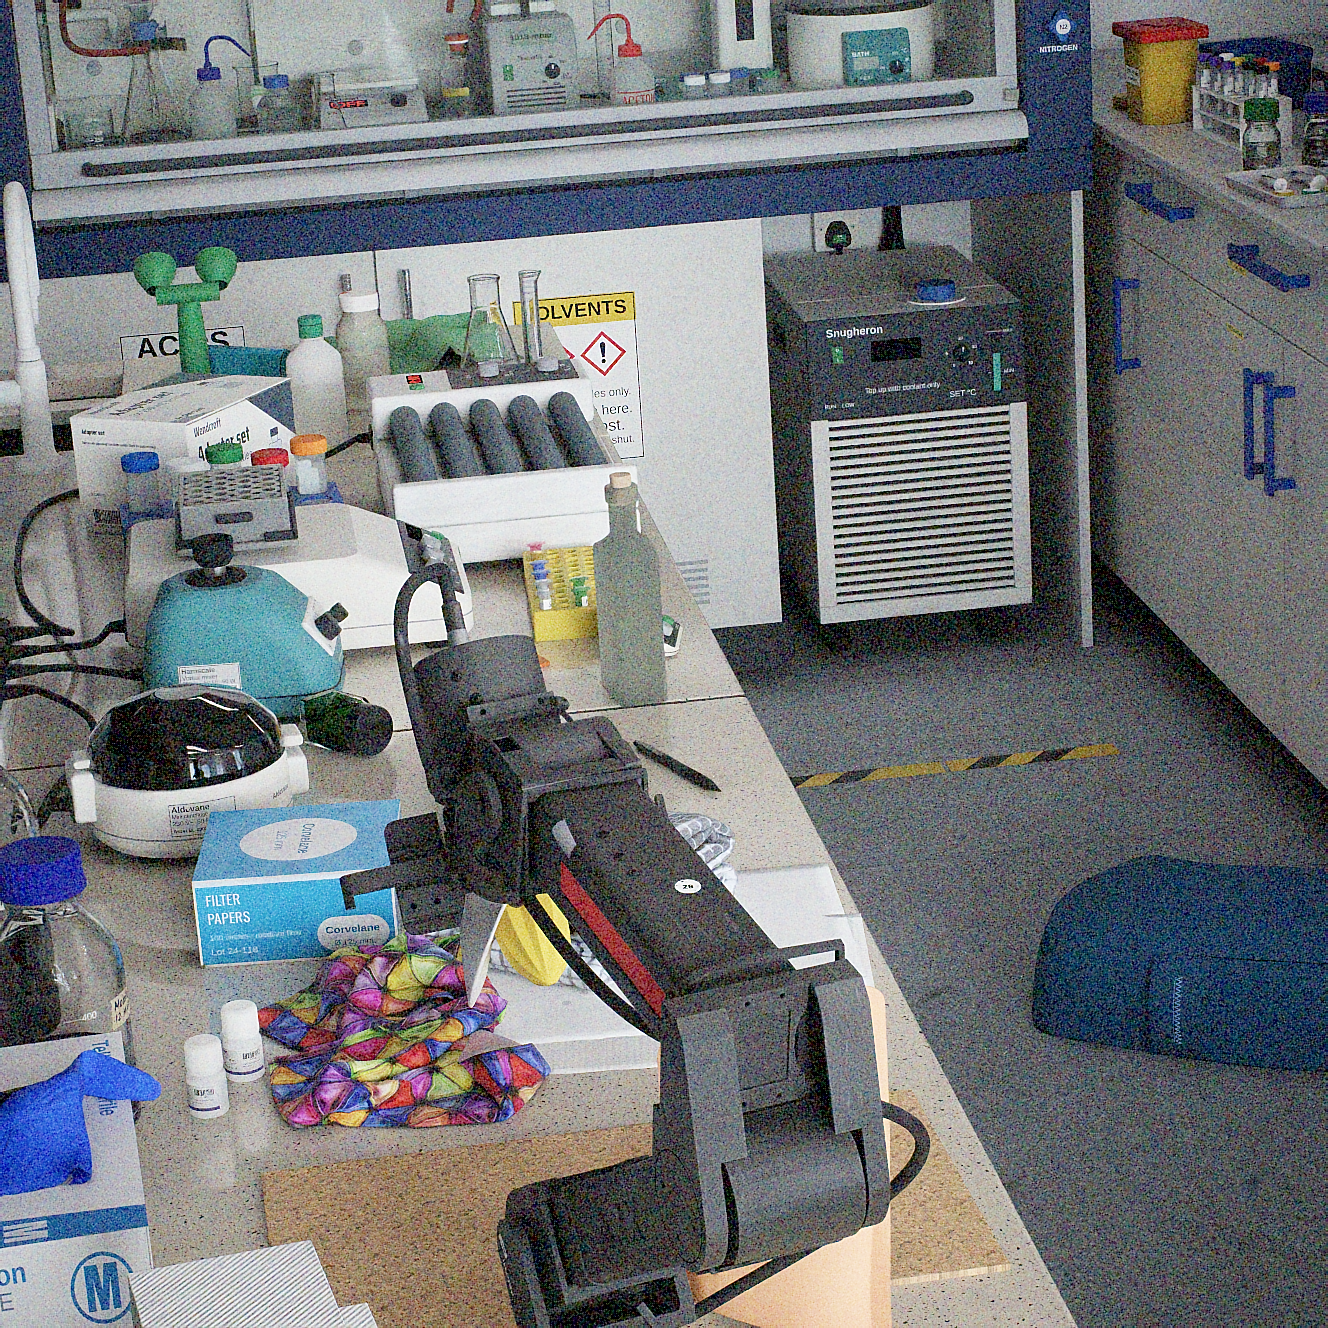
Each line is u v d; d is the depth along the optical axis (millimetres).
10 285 3595
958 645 5814
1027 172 5426
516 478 3135
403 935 2191
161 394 3429
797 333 5659
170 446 3315
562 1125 2016
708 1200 1373
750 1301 1754
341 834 2330
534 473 3142
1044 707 5472
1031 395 5949
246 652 2746
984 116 5403
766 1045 1396
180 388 3450
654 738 2682
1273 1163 3881
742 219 5438
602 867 1476
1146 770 5160
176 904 2400
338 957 2225
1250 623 4994
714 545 5596
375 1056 2097
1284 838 4853
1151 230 5318
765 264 6051
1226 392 4997
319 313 5388
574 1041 2129
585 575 3040
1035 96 5382
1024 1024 4292
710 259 5451
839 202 5397
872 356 5596
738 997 1377
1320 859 4767
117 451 3344
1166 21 5403
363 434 3533
